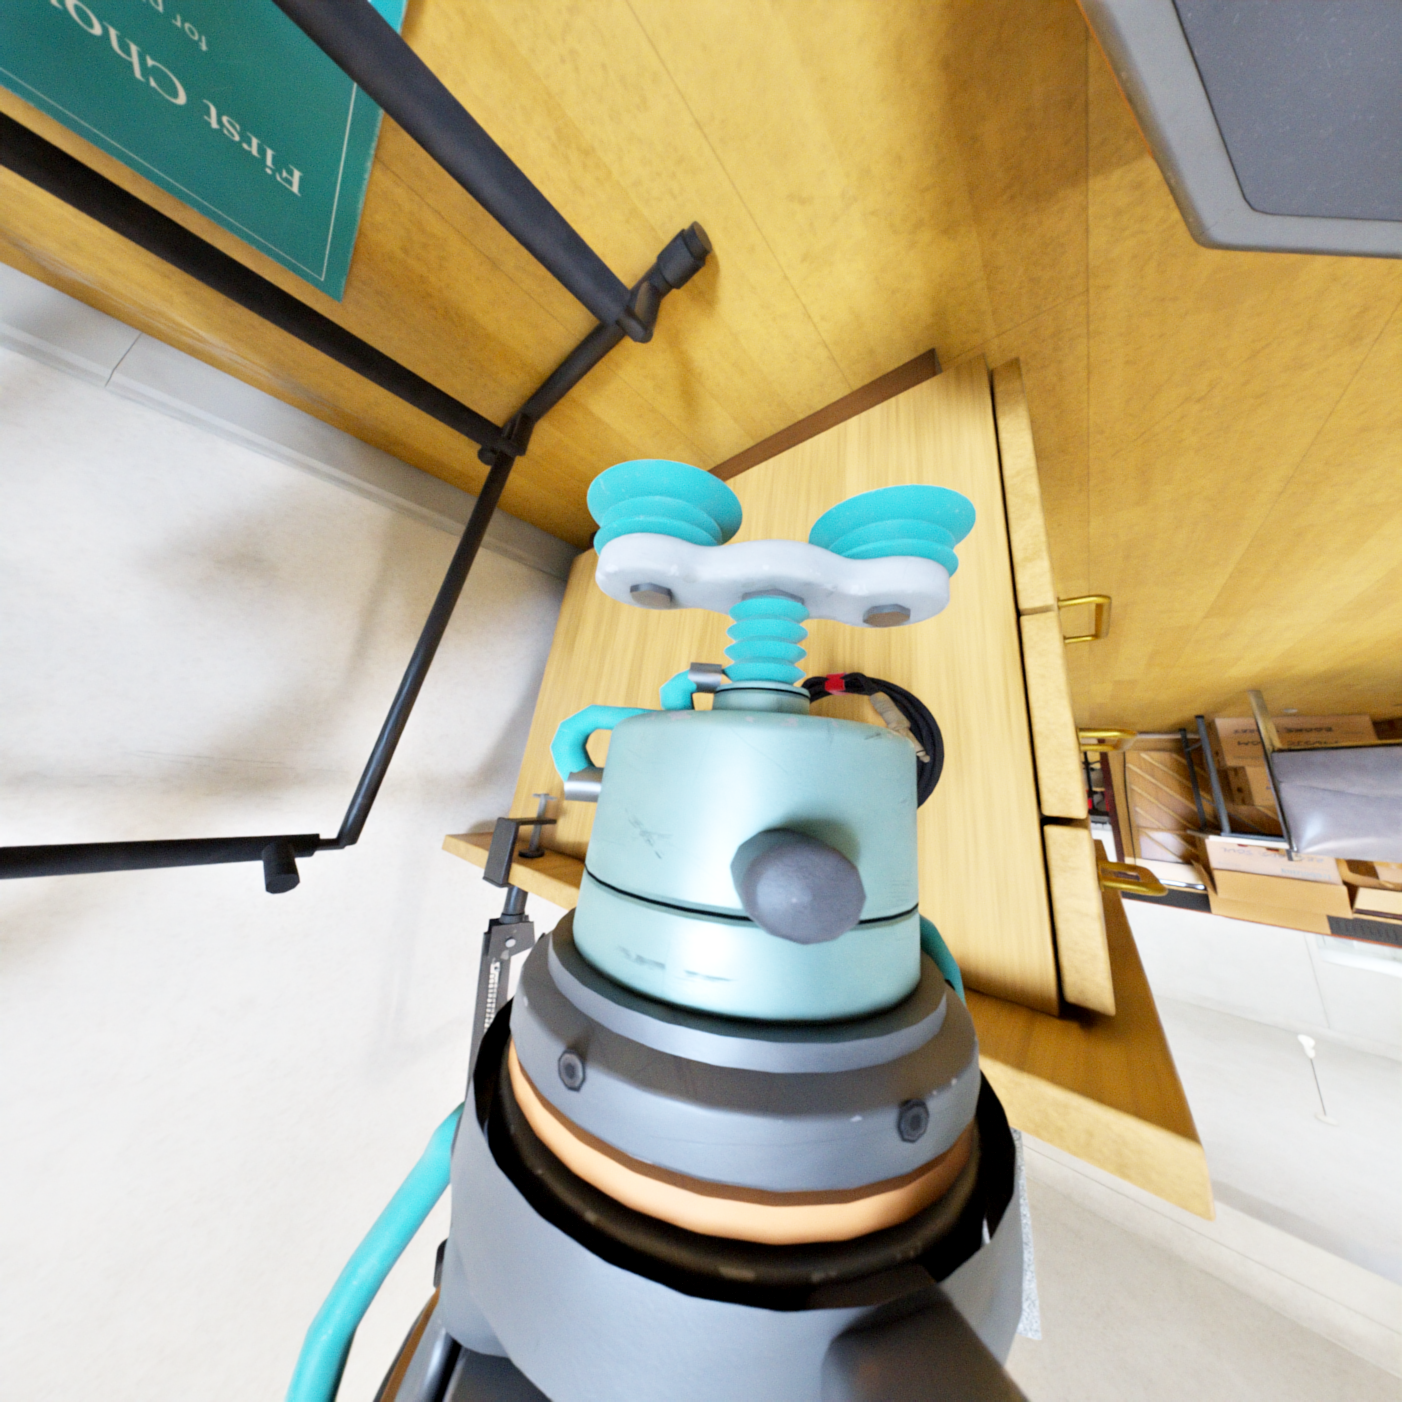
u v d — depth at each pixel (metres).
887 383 0.441
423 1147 0.574
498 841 0.489
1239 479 0.557
